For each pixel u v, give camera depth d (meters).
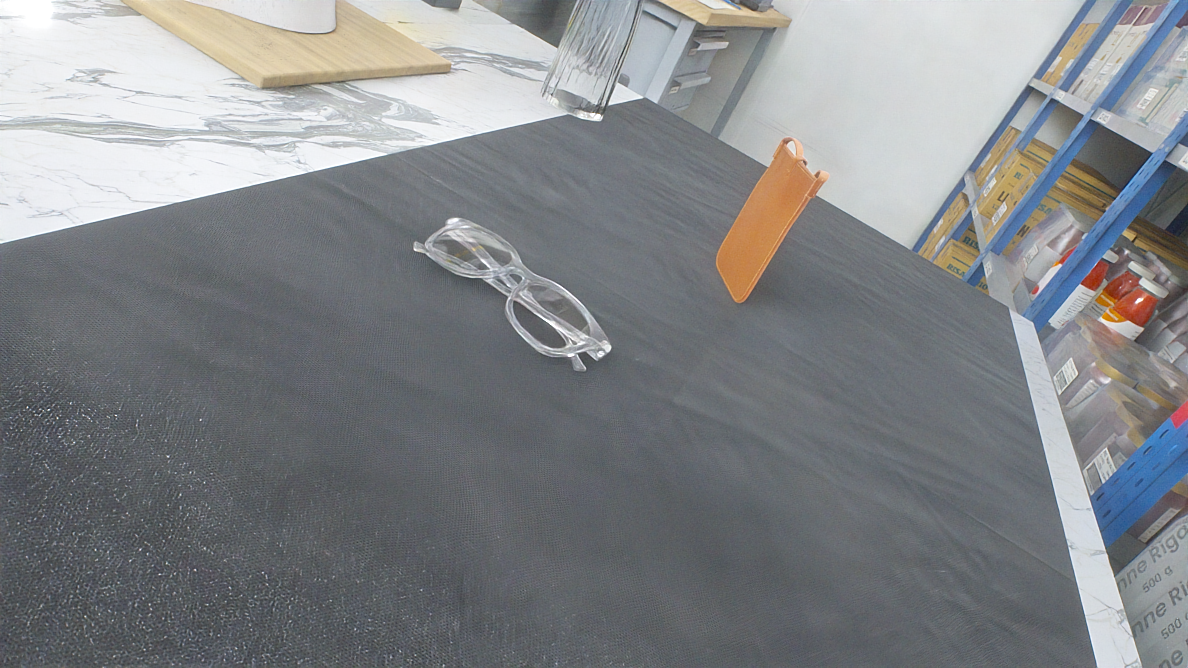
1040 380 0.859
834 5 3.500
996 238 2.185
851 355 0.682
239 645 0.258
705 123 3.890
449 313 0.471
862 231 1.052
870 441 0.566
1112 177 3.312
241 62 0.620
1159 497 0.873
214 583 0.272
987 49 3.333
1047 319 1.536
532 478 0.384
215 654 0.253
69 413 0.303
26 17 0.556
